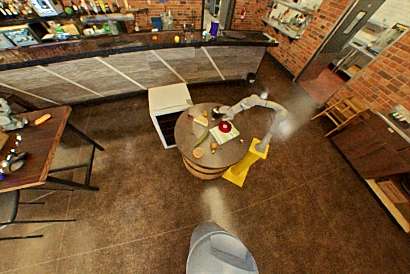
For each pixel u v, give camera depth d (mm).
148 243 1342
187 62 2288
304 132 2398
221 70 2635
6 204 902
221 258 617
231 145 1053
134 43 1679
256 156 1179
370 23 3173
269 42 2075
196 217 1533
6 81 1591
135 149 1955
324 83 3541
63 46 1526
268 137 981
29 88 1779
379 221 1584
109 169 1753
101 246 1277
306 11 2437
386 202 1626
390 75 1636
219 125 1107
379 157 1609
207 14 6634
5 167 815
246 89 2955
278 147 2163
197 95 2702
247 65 2672
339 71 4170
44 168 852
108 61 1864
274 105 774
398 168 1436
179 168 1854
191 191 1698
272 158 2042
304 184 1837
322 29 2354
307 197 1733
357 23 2213
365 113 2020
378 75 1760
